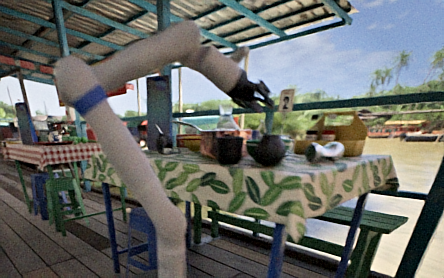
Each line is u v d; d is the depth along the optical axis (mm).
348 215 1408
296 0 4076
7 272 1907
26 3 4721
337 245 1528
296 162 943
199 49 761
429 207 1304
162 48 685
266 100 826
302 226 695
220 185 885
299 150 1196
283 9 4316
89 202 3672
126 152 704
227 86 794
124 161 712
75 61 612
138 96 8400
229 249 2174
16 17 5281
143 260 2028
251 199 811
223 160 912
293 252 2013
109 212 1646
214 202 923
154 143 1576
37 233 2616
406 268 1450
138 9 4645
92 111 653
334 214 1428
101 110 658
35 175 2864
